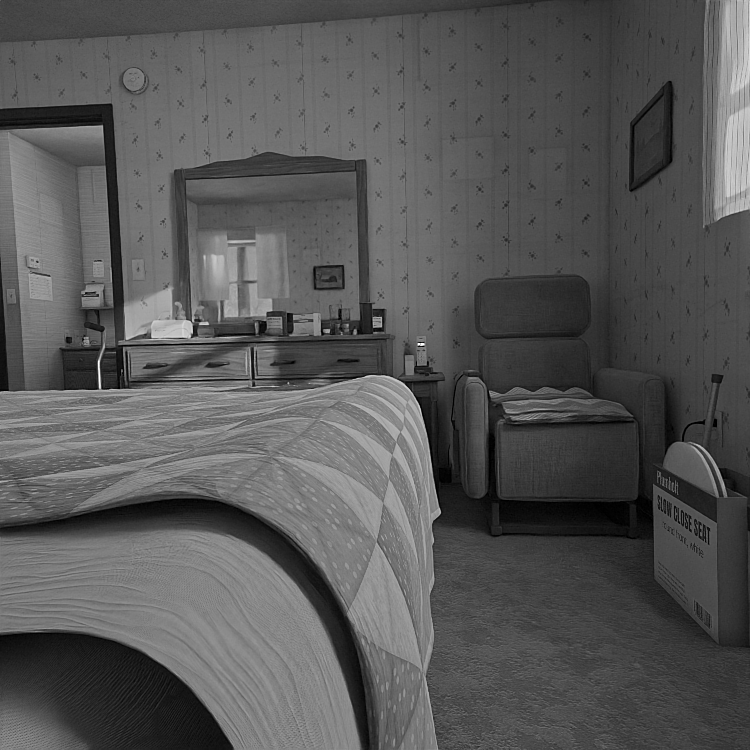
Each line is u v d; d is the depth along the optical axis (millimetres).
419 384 2689
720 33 1698
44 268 4869
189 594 225
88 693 191
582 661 1365
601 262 2989
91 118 3238
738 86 1591
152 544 266
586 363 2678
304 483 351
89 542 279
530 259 3024
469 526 2369
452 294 3073
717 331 1893
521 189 3011
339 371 2678
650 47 2430
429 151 3047
